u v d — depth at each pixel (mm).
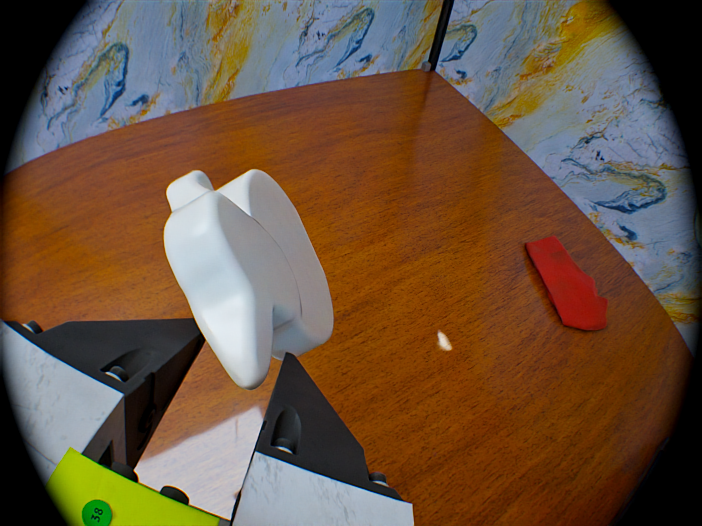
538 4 538
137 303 391
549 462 348
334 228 496
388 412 361
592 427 374
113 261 418
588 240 560
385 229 508
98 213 458
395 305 436
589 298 452
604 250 553
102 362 75
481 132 701
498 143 687
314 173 557
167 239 108
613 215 549
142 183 500
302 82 707
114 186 490
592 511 319
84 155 521
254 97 665
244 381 103
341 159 586
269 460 71
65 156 516
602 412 386
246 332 106
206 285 108
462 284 469
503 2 601
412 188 568
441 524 306
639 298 502
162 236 450
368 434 346
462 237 520
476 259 498
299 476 71
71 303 377
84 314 373
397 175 582
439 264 484
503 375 401
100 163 514
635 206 506
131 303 390
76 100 492
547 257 513
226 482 304
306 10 595
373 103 705
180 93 590
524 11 569
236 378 103
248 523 59
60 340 74
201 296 109
